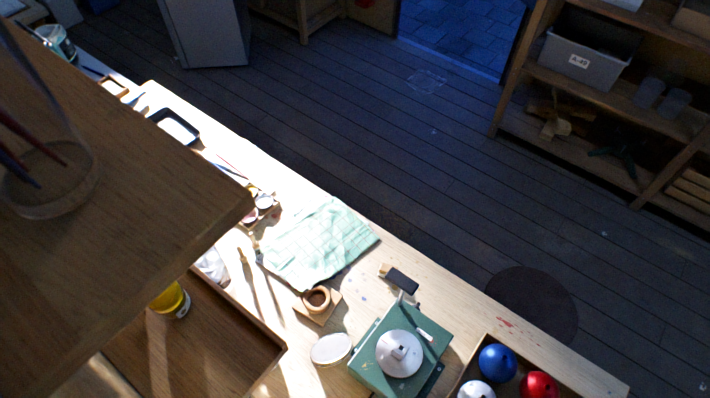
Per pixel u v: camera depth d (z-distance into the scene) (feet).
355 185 7.527
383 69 9.483
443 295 3.339
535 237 6.947
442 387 2.936
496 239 6.913
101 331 0.737
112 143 0.977
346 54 9.798
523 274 4.464
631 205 7.250
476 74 9.429
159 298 1.598
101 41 9.995
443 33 10.350
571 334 4.089
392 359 2.803
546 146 7.624
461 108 8.757
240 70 9.386
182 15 8.308
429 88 9.117
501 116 7.750
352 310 3.257
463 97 8.964
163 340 1.679
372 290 3.356
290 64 9.534
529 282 4.411
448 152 8.025
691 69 6.702
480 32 10.407
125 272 0.785
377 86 9.127
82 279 0.775
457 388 2.921
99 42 9.970
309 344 3.099
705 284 6.479
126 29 10.295
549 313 4.215
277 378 2.955
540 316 4.197
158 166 0.938
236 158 4.142
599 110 8.165
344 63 9.581
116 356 1.638
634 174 7.187
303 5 9.169
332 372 2.985
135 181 0.912
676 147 7.685
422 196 7.406
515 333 3.167
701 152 7.057
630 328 6.057
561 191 7.521
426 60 9.698
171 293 1.610
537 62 6.919
